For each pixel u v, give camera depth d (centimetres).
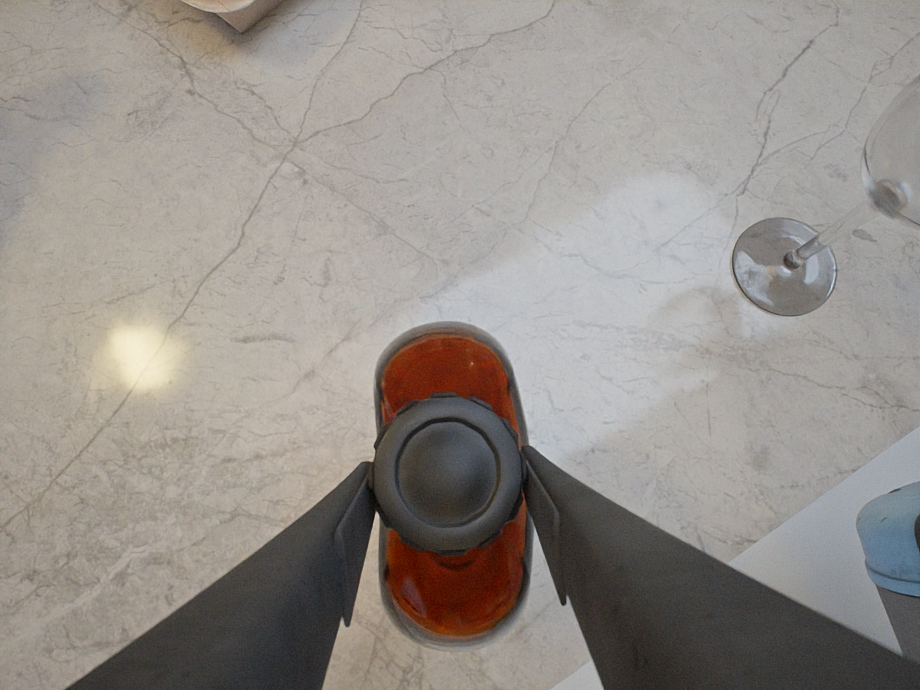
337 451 33.7
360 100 38.5
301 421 34.0
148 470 33.4
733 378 34.7
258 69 39.0
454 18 39.8
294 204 36.9
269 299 35.6
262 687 6.1
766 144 37.9
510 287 35.8
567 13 39.9
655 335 35.2
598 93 38.7
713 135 38.0
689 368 34.8
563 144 37.9
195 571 32.3
